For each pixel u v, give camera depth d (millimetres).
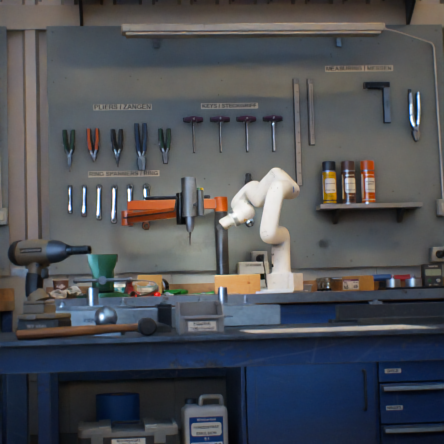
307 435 4536
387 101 5405
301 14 5444
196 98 5342
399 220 5356
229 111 5352
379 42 5449
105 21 5353
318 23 5143
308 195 5352
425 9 5504
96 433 4536
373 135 5406
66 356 2403
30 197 5254
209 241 5290
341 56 5425
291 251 5322
